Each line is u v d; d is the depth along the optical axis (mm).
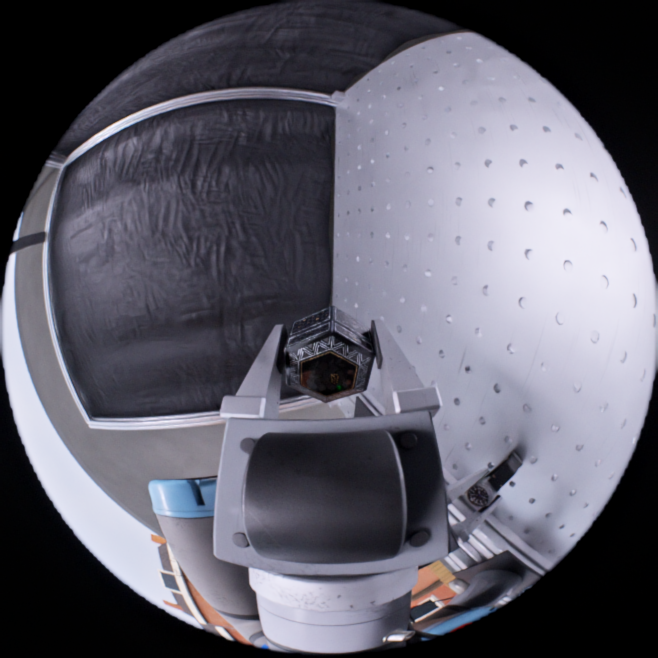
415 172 273
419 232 302
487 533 143
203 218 444
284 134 436
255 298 554
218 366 575
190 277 472
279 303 589
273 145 437
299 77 285
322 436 60
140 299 424
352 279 512
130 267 394
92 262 322
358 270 482
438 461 59
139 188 321
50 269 196
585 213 69
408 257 335
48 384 288
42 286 216
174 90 175
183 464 729
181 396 562
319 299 632
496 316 209
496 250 193
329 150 495
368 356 128
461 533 129
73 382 324
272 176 464
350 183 447
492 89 77
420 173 265
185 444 705
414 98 202
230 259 505
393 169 314
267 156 439
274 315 604
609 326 67
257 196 477
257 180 455
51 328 232
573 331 115
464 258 239
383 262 398
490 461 208
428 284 306
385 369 116
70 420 387
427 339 323
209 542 62
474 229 214
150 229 388
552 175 89
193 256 467
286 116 395
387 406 112
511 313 189
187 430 691
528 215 141
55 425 301
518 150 113
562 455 103
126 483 607
